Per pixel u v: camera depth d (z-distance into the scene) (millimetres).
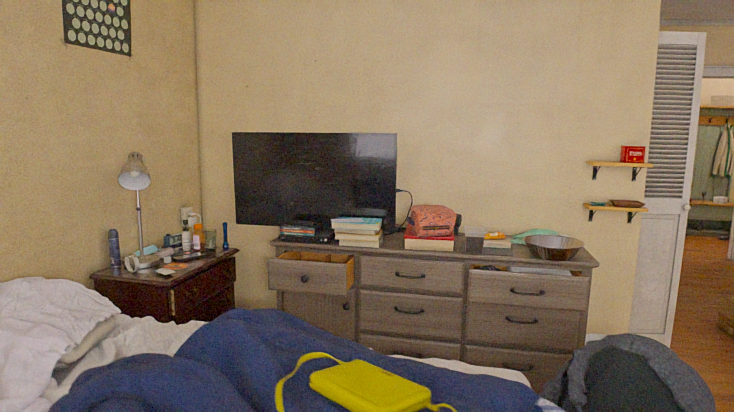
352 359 1214
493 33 2461
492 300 2072
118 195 2285
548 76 2431
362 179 2396
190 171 2886
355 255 2326
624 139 2392
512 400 1003
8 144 1697
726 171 6193
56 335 1259
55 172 1913
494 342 2213
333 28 2655
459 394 1031
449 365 1423
